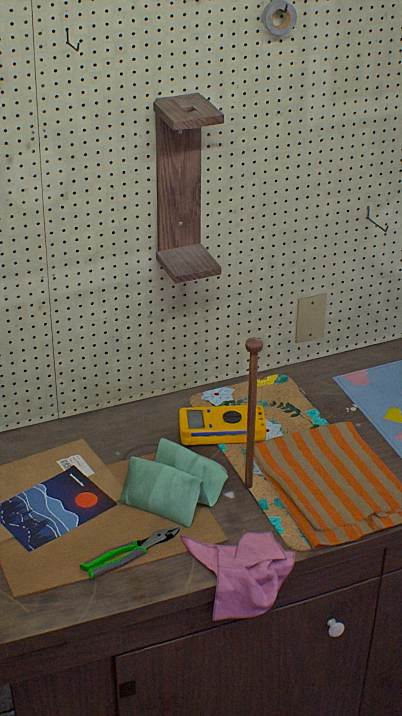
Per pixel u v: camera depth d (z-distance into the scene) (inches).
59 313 92.98
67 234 89.55
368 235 100.88
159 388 100.79
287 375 103.89
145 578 82.64
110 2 80.99
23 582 81.95
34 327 92.77
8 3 78.16
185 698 88.03
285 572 83.95
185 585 82.05
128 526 87.07
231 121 89.86
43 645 78.76
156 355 98.83
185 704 88.44
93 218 89.70
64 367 95.87
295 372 104.28
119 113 85.89
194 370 101.24
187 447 95.33
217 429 94.61
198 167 90.11
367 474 91.51
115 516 88.01
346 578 87.67
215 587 82.21
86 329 94.76
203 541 85.69
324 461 93.02
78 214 89.02
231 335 100.80
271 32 87.08
